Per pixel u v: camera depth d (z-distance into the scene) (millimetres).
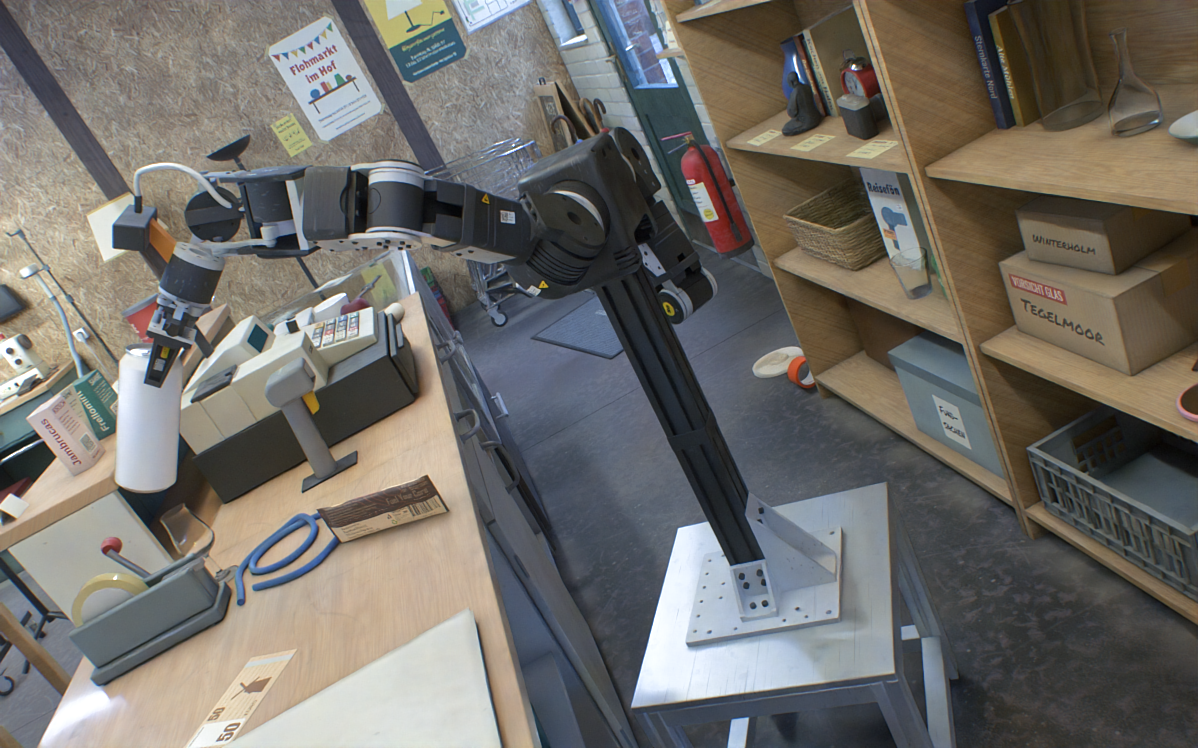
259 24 5221
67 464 1394
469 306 5988
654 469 3014
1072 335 1600
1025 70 1559
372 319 1833
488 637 913
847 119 2010
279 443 1633
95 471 1365
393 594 1078
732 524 1414
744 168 2608
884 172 2093
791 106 2219
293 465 1652
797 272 2563
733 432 2990
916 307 2047
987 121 1649
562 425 3659
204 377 1679
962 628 1870
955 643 1845
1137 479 1862
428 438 1475
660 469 2996
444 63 5509
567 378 4079
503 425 3319
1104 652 1675
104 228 5028
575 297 5091
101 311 5515
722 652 1416
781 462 2707
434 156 5661
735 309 3889
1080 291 1512
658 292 1409
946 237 1705
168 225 5448
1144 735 1508
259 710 989
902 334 2466
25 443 5644
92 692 1220
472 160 5223
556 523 2999
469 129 5663
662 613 1565
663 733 1414
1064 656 1705
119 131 5241
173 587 1206
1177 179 1177
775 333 3501
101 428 1547
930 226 1714
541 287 1082
